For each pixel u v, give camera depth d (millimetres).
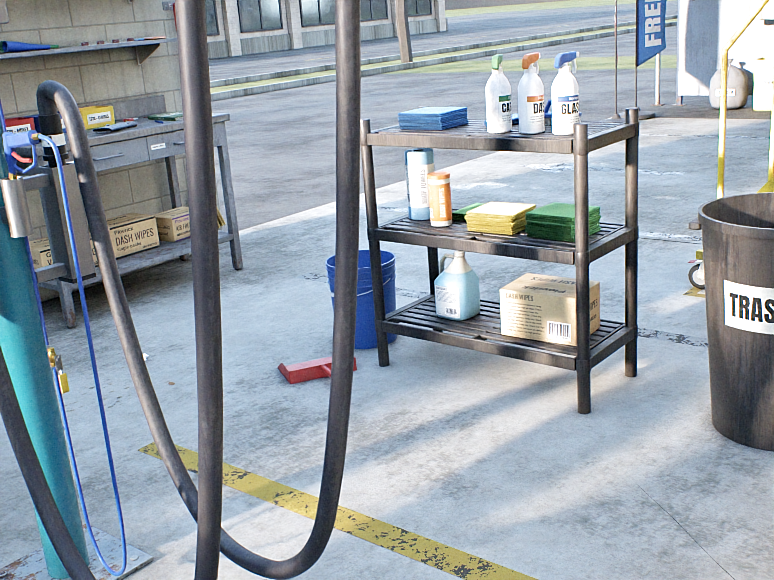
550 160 8070
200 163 1384
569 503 2640
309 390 3572
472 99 13477
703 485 2678
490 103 3174
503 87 3147
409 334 3603
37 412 2311
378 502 2726
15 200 2098
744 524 2471
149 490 2902
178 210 5342
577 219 2988
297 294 4802
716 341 2883
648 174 7142
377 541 2526
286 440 3168
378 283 3641
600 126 3177
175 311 4681
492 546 2462
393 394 3474
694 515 2531
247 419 3358
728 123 9348
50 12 4844
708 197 6228
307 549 2041
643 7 10009
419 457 2976
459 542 2492
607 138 3028
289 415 3364
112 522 2732
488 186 7168
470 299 3600
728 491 2637
